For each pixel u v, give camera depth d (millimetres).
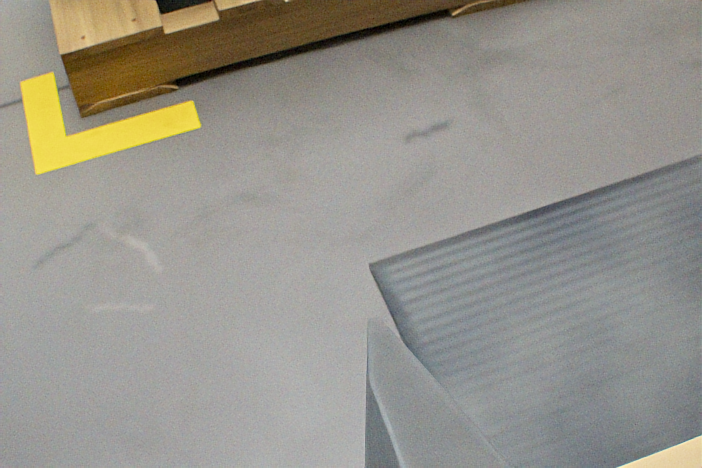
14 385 1300
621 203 1407
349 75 1557
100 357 1319
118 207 1444
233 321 1342
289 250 1397
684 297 1325
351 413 1268
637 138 1478
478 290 1343
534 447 1225
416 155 1473
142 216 1434
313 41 1569
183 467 1236
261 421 1266
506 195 1432
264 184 1456
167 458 1243
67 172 1481
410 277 1357
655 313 1315
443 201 1430
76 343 1331
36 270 1393
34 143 1512
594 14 1612
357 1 1533
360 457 1237
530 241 1380
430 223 1412
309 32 1552
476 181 1446
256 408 1276
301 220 1421
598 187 1434
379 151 1479
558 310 1323
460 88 1537
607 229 1386
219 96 1545
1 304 1366
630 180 1427
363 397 1279
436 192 1438
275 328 1335
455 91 1534
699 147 1466
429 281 1353
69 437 1260
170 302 1360
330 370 1300
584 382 1268
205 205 1440
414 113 1514
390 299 1341
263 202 1440
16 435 1262
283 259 1389
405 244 1395
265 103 1534
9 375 1308
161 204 1444
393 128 1500
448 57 1570
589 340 1298
